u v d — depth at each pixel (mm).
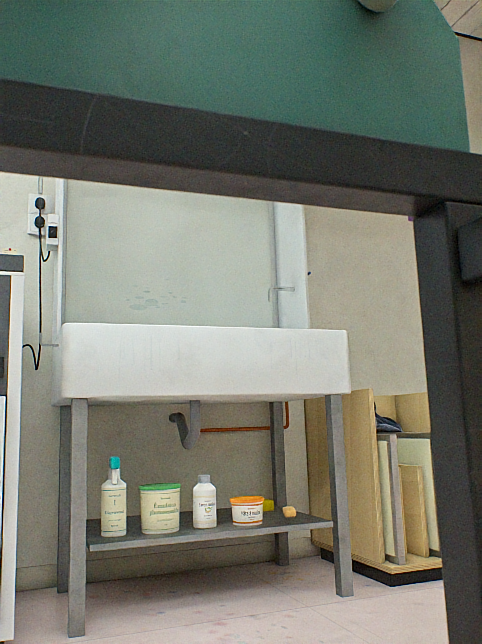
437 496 415
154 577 2096
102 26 362
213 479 2260
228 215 2410
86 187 2226
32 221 2179
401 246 2753
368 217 2716
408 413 2472
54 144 327
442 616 1576
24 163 340
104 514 1688
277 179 375
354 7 433
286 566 2193
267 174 371
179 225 2329
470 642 381
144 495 1722
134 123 345
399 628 1496
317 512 2297
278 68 401
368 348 2597
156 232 2291
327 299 2568
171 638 1479
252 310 2375
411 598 1745
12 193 2183
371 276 2667
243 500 1789
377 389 2578
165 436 2225
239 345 1767
